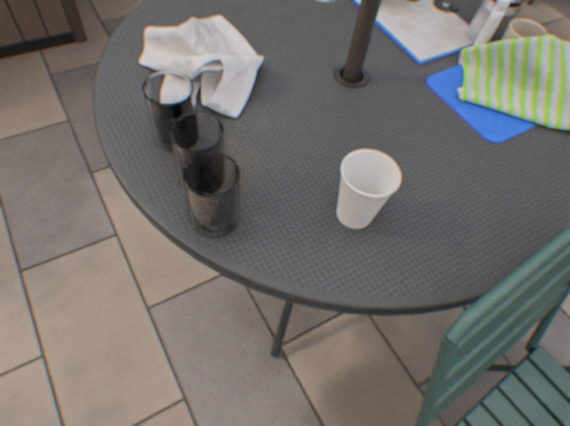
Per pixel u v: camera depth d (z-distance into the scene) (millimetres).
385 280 667
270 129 820
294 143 806
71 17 1886
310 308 1393
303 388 1261
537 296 659
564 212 778
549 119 889
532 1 2573
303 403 1233
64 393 1187
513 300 562
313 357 1307
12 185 1538
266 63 926
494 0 1017
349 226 713
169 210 699
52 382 1205
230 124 817
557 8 2594
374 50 989
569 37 2430
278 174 762
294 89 889
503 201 778
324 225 712
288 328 1349
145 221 1510
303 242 690
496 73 946
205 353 1283
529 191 798
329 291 648
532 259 530
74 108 1770
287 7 1050
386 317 1401
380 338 1361
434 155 825
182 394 1218
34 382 1195
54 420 1149
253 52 930
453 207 759
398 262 687
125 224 1496
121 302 1343
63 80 1852
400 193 765
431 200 763
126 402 1190
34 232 1446
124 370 1235
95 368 1230
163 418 1177
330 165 785
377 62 966
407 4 1102
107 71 864
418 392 1281
